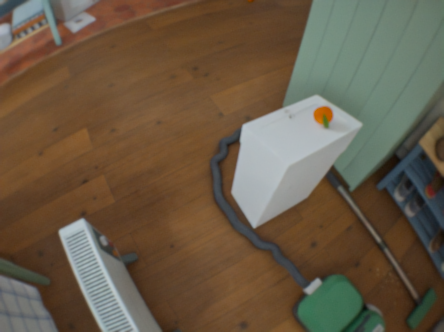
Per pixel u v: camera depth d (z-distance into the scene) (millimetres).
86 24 2020
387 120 892
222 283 1077
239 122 1496
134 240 1154
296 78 1279
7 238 1085
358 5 749
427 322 903
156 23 1988
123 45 1835
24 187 1242
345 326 813
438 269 1058
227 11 2108
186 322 982
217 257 1134
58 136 1416
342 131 770
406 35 642
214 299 1040
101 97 1567
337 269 1105
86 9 2184
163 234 1176
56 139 1405
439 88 632
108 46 1834
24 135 1414
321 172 1011
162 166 1345
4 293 483
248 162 947
